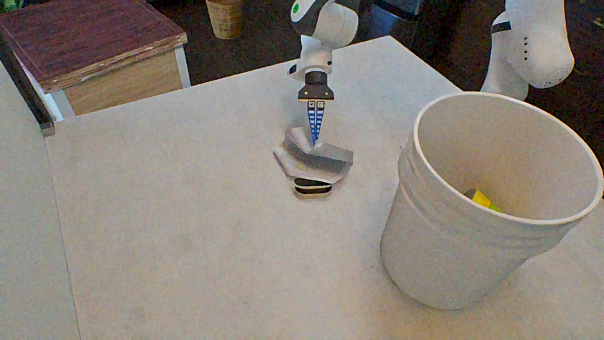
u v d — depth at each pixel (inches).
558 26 32.21
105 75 51.92
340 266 34.18
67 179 38.74
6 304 19.56
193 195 38.40
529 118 28.31
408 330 30.77
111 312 30.23
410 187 26.35
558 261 35.97
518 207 31.50
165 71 58.24
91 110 53.45
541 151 28.56
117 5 60.03
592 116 72.82
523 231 21.84
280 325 30.39
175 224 36.01
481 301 32.82
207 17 122.77
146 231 35.31
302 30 36.10
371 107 49.70
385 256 33.64
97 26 55.46
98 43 52.52
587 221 39.38
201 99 48.58
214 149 42.86
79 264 32.74
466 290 28.70
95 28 55.06
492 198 33.85
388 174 42.00
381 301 32.25
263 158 42.41
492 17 84.36
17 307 20.63
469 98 28.76
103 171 39.73
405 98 51.46
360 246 35.69
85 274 32.18
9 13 56.32
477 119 30.16
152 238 34.86
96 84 51.77
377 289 32.94
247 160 42.06
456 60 96.87
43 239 29.07
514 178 31.30
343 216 37.85
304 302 31.77
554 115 79.18
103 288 31.48
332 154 39.04
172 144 42.96
